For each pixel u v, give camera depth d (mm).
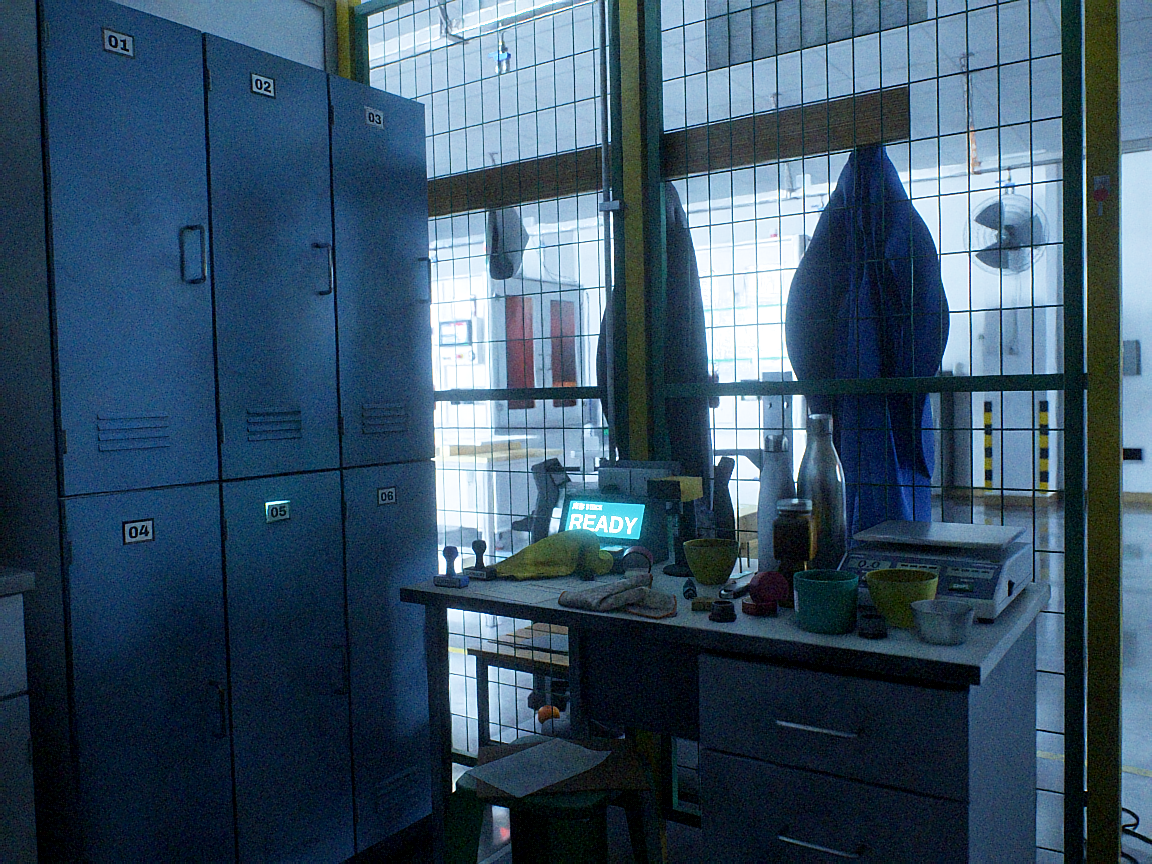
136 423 1675
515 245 2460
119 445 1649
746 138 2005
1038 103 6638
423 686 2274
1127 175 8170
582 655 2128
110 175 1635
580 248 11434
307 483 1988
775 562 1620
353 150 2088
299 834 1965
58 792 1628
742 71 5832
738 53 1998
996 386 1712
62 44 1565
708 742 1406
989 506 8285
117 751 1648
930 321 1854
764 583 1425
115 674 1645
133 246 1670
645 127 2105
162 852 1717
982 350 8913
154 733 1705
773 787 1350
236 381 1845
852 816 1286
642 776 1564
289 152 1947
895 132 1830
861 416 1912
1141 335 8170
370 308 2131
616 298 2160
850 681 1279
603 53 2109
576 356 7524
